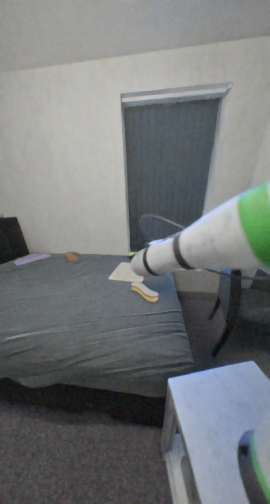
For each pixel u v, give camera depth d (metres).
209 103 1.103
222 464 0.291
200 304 1.632
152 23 0.838
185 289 1.741
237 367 0.464
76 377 0.550
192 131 1.192
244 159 1.170
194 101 1.106
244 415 0.358
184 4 0.760
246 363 0.475
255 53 0.941
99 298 0.833
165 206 1.454
